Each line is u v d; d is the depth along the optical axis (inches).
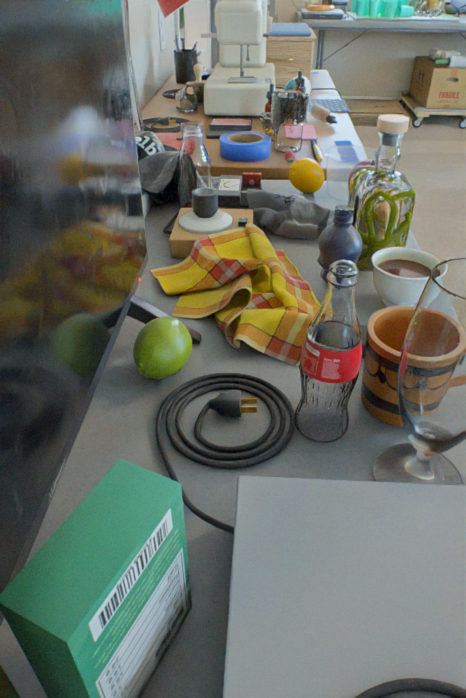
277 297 26.42
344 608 12.65
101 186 18.44
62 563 9.90
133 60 57.59
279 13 175.44
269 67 63.19
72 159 15.56
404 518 14.69
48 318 14.25
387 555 13.78
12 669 13.32
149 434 19.92
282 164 44.30
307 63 69.15
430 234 103.09
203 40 124.24
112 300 20.37
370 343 19.17
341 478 18.29
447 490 15.46
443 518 14.69
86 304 17.34
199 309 26.73
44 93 13.40
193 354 23.90
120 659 10.99
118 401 21.38
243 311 24.38
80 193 16.36
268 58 68.66
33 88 12.76
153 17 66.53
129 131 21.91
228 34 52.02
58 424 15.25
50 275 14.27
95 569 9.81
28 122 12.57
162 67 73.46
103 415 20.73
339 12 151.10
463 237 102.10
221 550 16.06
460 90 160.81
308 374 17.96
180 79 71.17
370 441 19.68
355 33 177.66
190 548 16.11
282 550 13.89
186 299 27.57
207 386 22.15
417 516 14.74
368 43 179.21
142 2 60.52
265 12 59.44
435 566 13.53
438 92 161.41
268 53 68.71
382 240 28.96
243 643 11.99
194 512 16.36
